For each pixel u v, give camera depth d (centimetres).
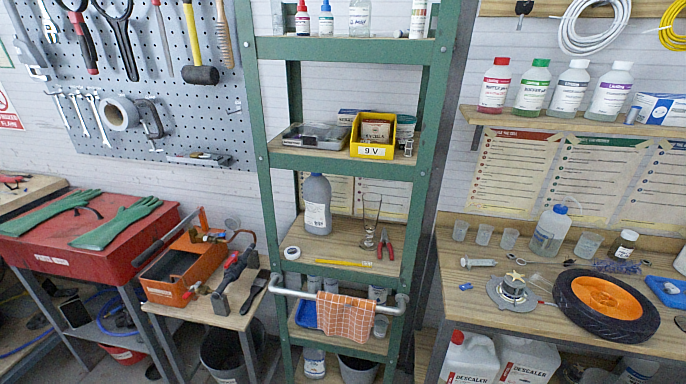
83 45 93.6
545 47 75.4
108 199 125.2
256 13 85.5
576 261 89.7
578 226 96.3
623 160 84.0
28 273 115.3
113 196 127.5
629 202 89.2
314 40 59.4
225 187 118.6
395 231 105.2
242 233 128.9
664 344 65.9
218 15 82.3
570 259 88.1
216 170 115.5
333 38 58.6
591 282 77.8
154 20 90.5
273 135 103.1
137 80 96.3
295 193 108.9
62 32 98.7
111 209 118.3
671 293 77.9
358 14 58.9
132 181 127.5
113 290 149.3
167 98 102.5
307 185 94.6
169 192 126.2
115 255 98.1
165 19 89.7
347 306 85.5
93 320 135.7
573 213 94.3
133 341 126.9
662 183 84.8
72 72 105.3
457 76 82.4
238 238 130.9
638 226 92.1
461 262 87.2
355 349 105.7
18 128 126.0
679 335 68.0
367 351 105.2
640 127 66.1
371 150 69.6
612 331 64.5
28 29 100.7
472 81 82.5
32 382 140.7
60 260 101.7
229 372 123.9
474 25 76.3
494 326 71.2
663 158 81.7
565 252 93.4
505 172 92.5
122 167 124.8
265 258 129.6
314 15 82.7
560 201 93.3
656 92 75.2
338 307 86.0
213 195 121.9
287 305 146.2
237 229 116.1
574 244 97.0
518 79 80.0
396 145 79.6
